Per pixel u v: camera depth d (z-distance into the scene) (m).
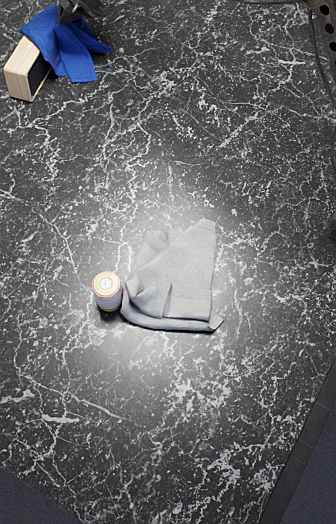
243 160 1.076
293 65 1.186
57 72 1.168
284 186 1.048
